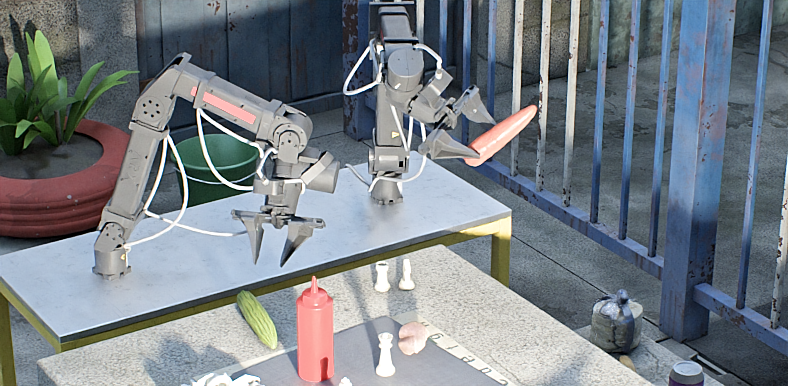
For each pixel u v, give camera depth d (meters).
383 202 3.744
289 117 3.289
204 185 5.130
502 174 5.217
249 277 3.456
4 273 3.466
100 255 3.430
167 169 5.630
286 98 5.816
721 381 4.493
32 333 4.698
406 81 3.188
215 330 3.232
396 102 3.244
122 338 3.204
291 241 3.264
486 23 6.063
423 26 5.439
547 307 4.837
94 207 4.790
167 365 3.121
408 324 3.161
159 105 3.268
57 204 4.733
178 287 3.419
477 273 3.433
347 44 5.738
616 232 4.877
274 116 3.268
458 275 3.425
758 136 4.295
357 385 3.061
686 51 4.377
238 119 3.276
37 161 4.912
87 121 5.120
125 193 3.371
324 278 3.413
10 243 4.816
